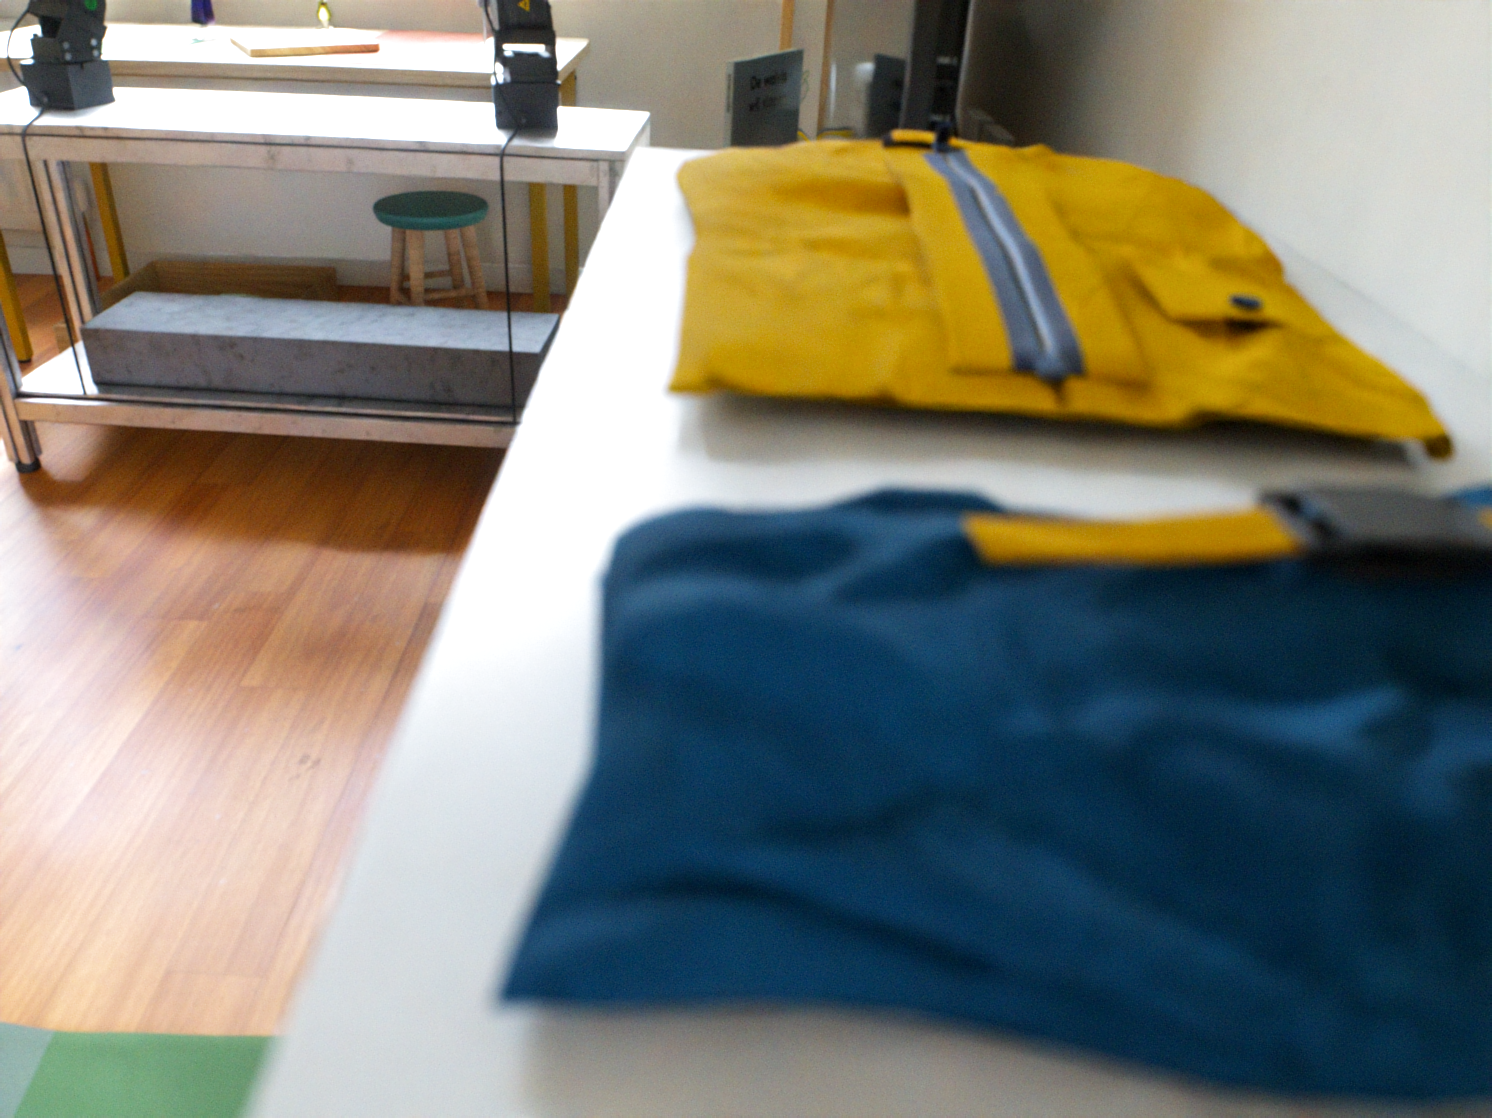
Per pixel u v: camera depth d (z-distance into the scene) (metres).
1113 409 0.378
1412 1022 0.165
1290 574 0.243
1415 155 0.521
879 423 0.386
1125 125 0.920
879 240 0.502
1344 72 0.586
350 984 0.181
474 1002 0.180
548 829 0.214
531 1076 0.169
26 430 1.869
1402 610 0.236
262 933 1.107
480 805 0.218
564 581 0.289
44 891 1.132
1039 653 0.213
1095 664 0.208
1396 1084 0.163
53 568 1.650
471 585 0.285
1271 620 0.229
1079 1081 0.173
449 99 2.619
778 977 0.174
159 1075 0.963
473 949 0.189
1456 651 0.226
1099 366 0.392
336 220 2.763
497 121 1.677
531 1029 0.176
